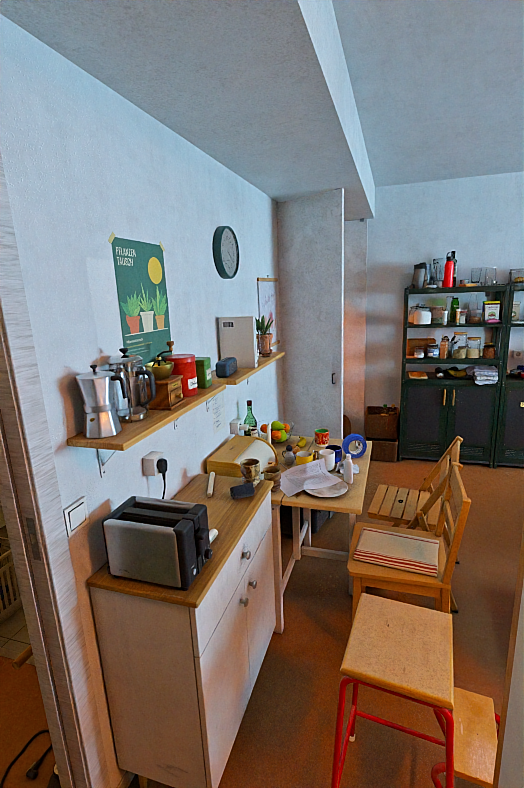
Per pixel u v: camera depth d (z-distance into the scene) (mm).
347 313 4021
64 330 1083
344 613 2120
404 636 1174
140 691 1232
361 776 1414
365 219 3776
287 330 3068
